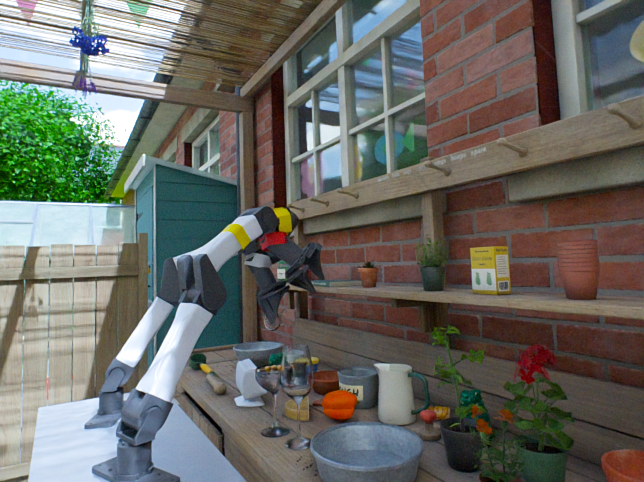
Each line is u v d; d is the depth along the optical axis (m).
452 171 1.238
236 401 1.377
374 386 1.296
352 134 2.071
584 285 0.828
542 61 1.146
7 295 2.317
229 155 3.331
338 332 1.762
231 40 2.269
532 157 1.022
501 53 1.215
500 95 1.220
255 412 1.283
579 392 0.924
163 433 1.077
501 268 1.005
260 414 1.265
